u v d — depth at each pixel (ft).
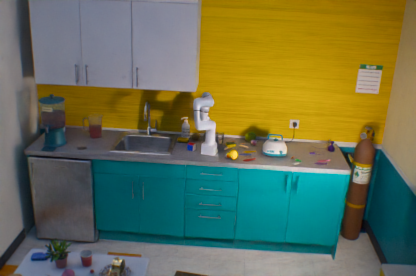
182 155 12.833
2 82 11.961
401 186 12.323
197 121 12.677
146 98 14.079
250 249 13.830
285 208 13.030
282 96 13.830
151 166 12.783
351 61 13.341
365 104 13.777
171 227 13.452
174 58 12.496
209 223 13.335
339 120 14.001
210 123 12.763
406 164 12.067
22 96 13.206
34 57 12.685
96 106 14.257
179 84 12.749
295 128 14.169
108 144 13.351
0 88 11.876
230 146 13.440
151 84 12.791
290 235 13.338
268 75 13.625
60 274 8.586
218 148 13.441
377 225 14.088
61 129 12.972
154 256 13.352
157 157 12.623
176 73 12.642
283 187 12.799
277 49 13.337
